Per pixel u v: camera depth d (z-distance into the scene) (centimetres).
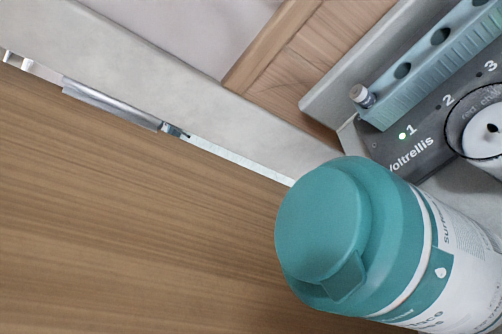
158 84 36.7
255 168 217.8
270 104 41.1
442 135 28.8
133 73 35.5
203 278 30.8
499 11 26.4
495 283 21.6
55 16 30.7
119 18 32.9
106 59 34.1
